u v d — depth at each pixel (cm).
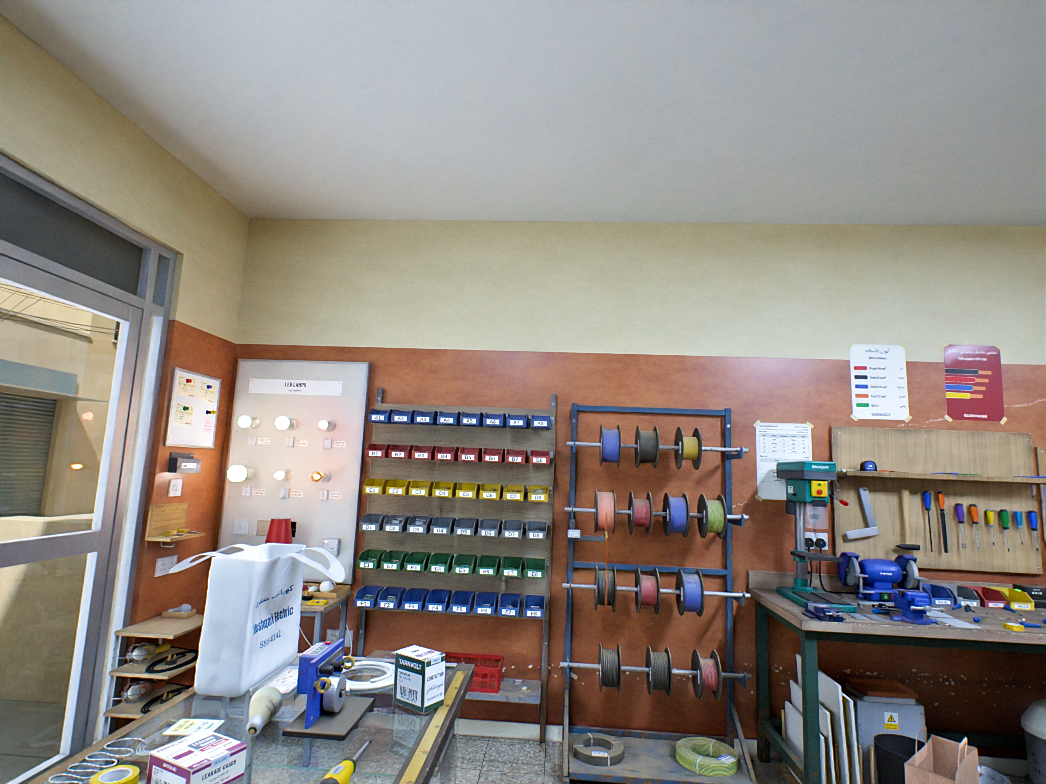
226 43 208.5
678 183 294.6
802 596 271.9
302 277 350.5
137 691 263.3
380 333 342.2
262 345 346.1
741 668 302.8
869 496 307.9
